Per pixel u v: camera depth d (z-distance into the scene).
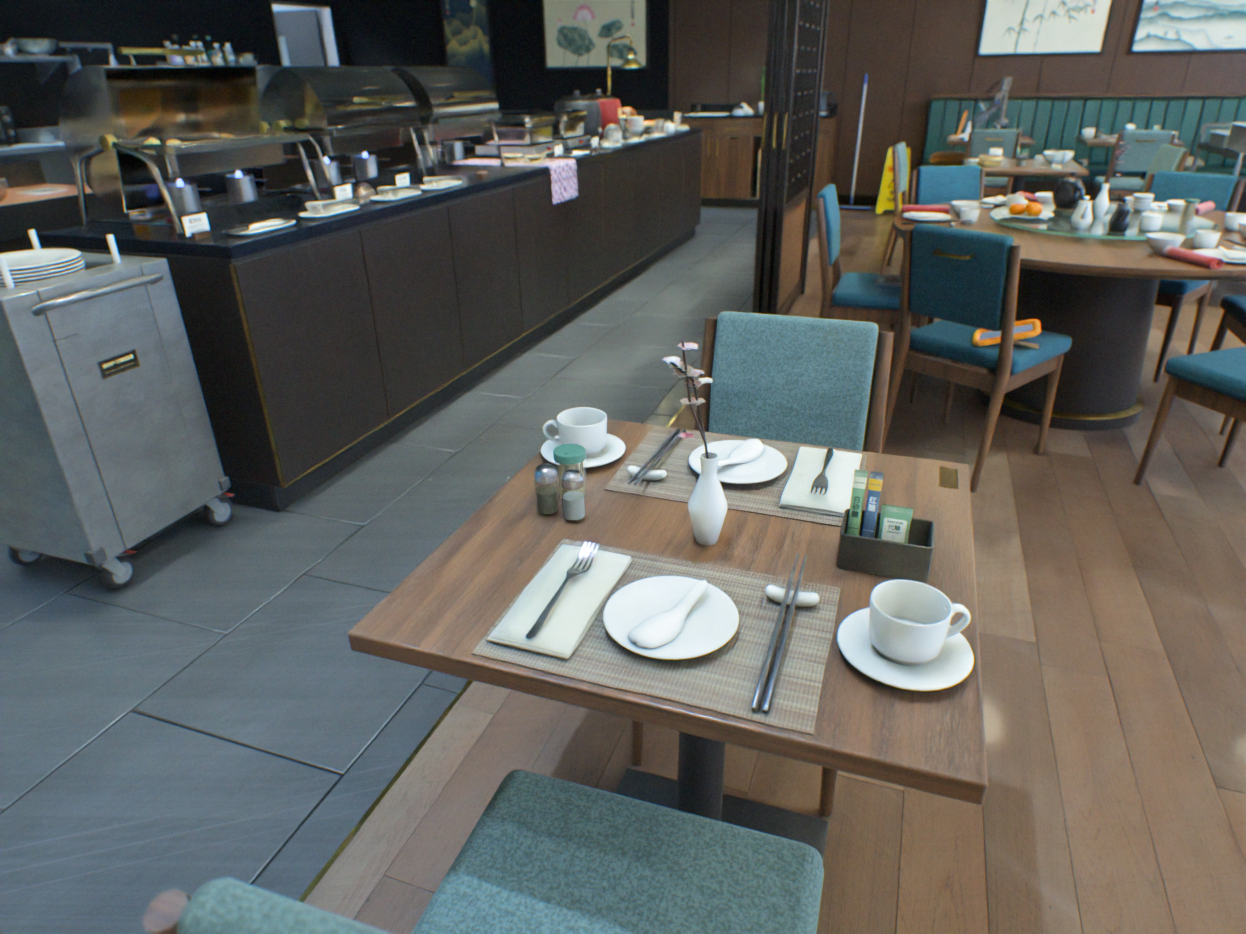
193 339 2.544
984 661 2.004
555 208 4.361
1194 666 1.975
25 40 6.284
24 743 1.806
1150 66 7.350
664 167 6.047
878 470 1.301
